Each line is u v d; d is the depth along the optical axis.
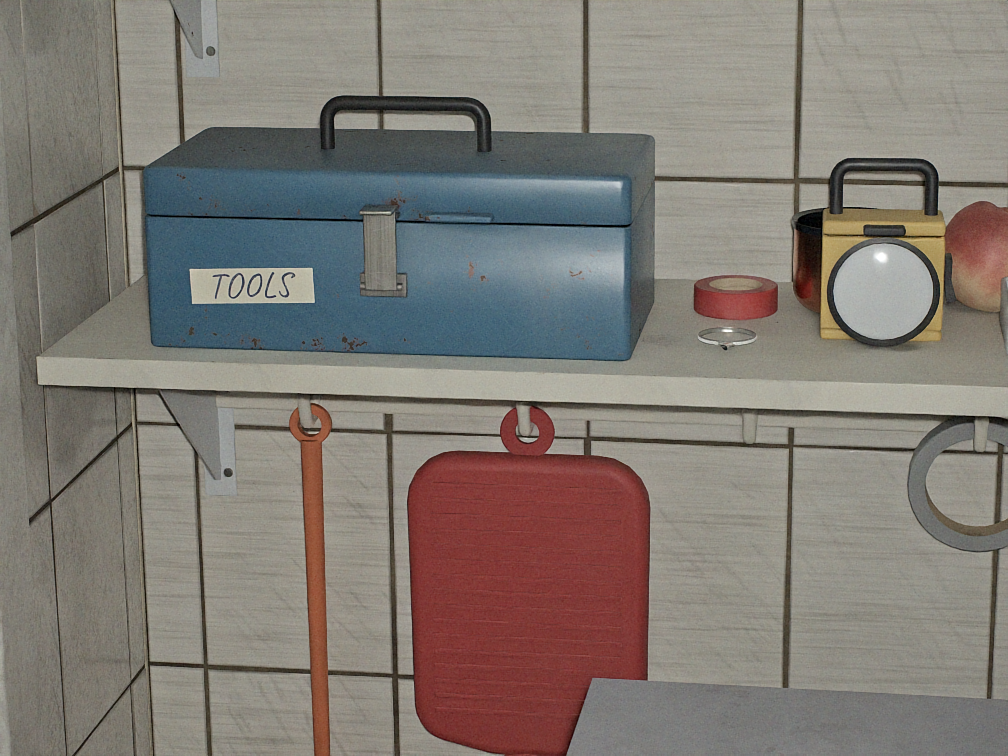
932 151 1.829
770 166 1.851
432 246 1.649
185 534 2.004
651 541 1.943
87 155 1.851
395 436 1.954
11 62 1.685
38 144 1.745
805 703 1.470
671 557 1.944
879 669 1.942
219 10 1.885
